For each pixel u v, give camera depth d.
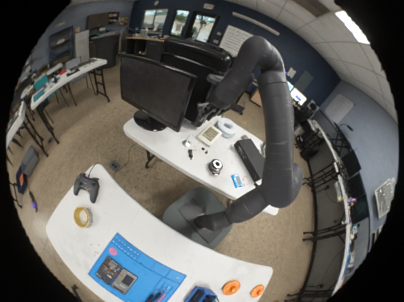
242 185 0.627
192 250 0.366
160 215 0.898
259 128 2.364
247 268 0.345
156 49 1.714
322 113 2.298
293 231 1.123
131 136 0.606
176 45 0.418
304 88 2.473
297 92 2.585
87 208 0.295
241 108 2.341
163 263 0.295
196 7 1.840
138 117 0.671
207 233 0.677
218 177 0.626
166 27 2.596
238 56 0.206
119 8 1.368
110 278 0.146
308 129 2.851
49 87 0.335
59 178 0.585
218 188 0.588
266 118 0.204
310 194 1.728
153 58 1.886
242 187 0.634
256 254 0.857
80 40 1.074
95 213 0.306
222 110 0.425
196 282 0.267
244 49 0.178
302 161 2.339
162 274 0.258
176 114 0.533
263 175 0.220
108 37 1.368
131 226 0.348
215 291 0.243
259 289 0.241
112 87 1.686
